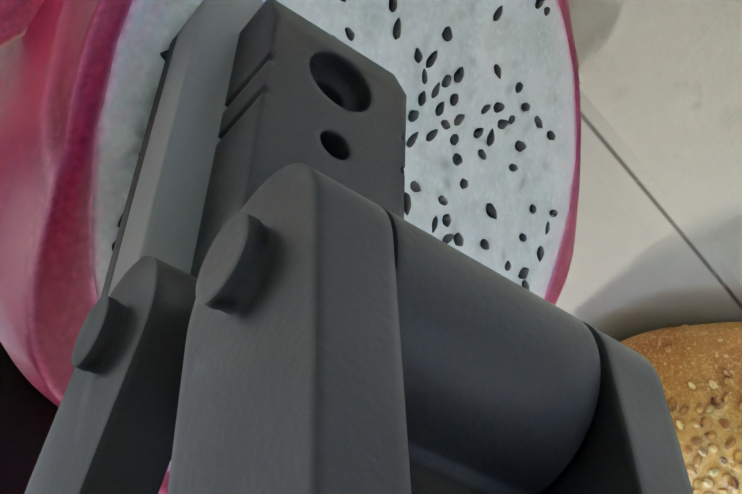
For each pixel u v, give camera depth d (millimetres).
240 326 51
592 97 176
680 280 201
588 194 188
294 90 85
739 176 187
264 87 83
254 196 57
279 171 56
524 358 54
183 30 98
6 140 97
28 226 94
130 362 63
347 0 118
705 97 177
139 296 67
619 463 54
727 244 196
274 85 84
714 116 179
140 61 99
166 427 63
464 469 55
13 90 102
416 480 58
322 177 52
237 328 51
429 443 54
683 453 188
